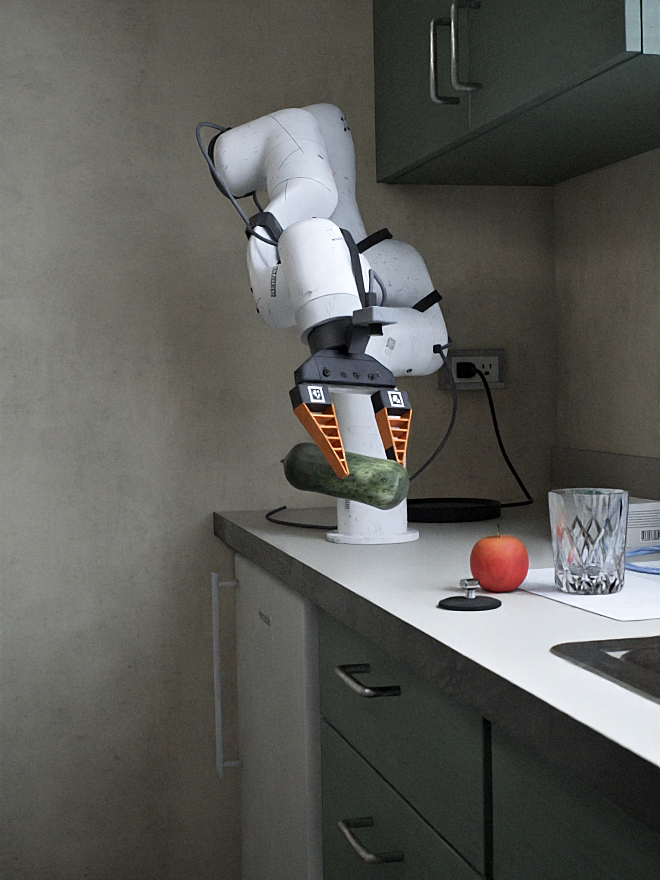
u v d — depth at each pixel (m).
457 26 1.873
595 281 2.346
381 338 1.863
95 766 2.356
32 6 2.283
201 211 2.361
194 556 2.381
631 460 2.192
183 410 2.367
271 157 1.780
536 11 1.690
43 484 2.318
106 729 2.358
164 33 2.334
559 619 1.264
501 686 1.027
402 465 1.547
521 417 2.508
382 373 1.580
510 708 1.010
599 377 2.342
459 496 2.486
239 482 2.394
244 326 2.385
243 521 2.203
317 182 1.739
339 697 1.706
